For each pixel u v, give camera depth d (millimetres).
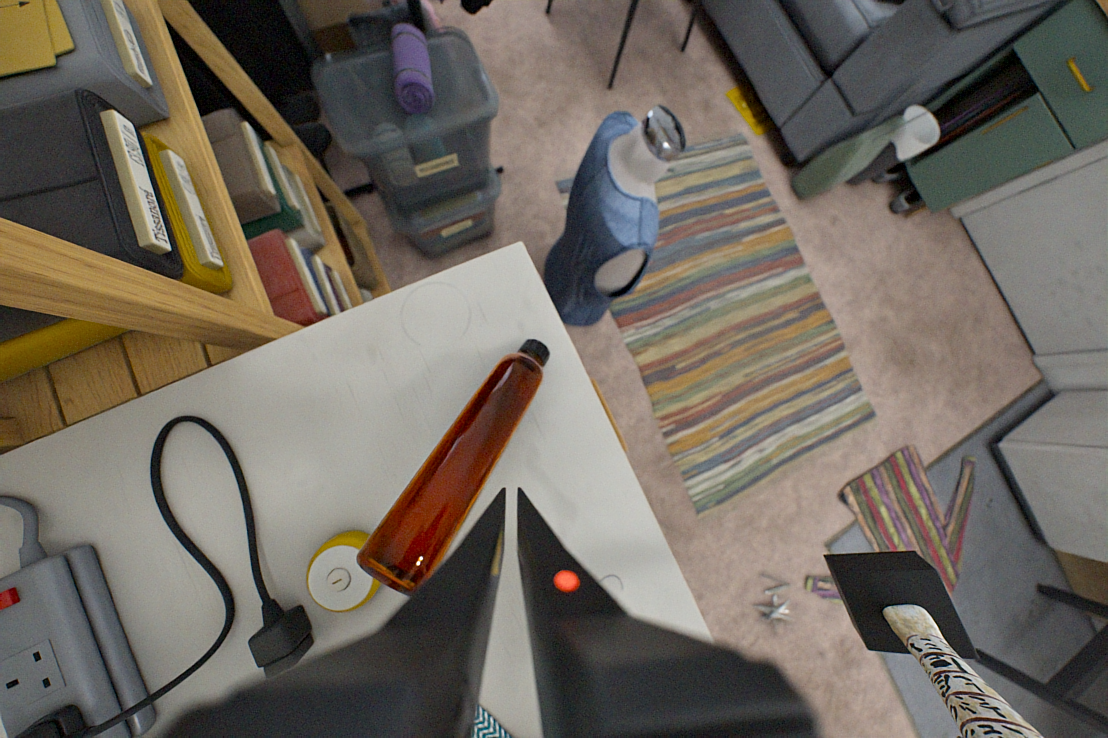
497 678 261
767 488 1102
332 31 859
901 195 1309
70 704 197
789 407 1150
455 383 289
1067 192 1101
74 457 243
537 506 284
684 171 1225
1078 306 1180
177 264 268
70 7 275
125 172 245
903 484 1165
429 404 284
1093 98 831
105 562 237
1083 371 1230
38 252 153
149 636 234
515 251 311
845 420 1174
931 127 1110
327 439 269
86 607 219
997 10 734
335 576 234
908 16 798
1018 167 997
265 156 542
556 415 296
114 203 230
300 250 522
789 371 1168
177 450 253
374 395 279
